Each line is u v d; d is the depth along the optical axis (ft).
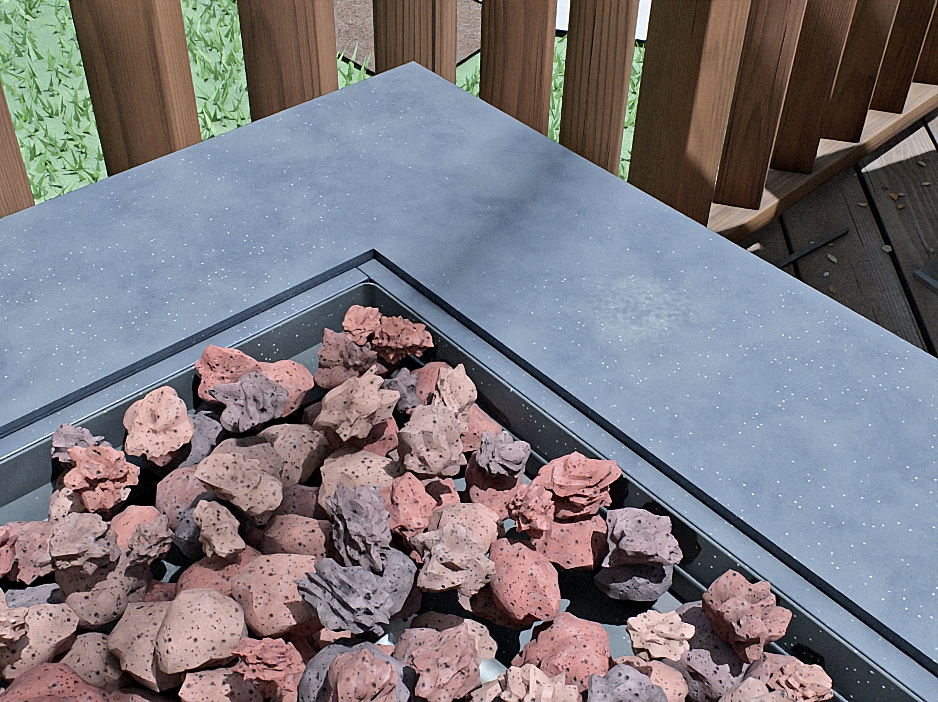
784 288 2.002
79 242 2.069
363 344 1.937
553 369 1.831
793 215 6.059
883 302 5.509
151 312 1.922
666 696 1.395
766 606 1.442
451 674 1.257
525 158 2.315
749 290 1.996
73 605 1.483
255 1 2.985
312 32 3.003
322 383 1.720
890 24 5.652
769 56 5.079
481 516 1.577
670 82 4.634
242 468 1.535
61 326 1.890
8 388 1.775
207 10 12.282
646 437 1.718
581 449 1.745
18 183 2.628
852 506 1.621
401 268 2.027
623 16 4.006
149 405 1.717
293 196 2.195
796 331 1.914
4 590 1.720
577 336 1.894
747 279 2.020
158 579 1.741
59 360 1.826
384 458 1.652
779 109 5.228
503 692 1.285
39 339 1.864
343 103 2.473
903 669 1.443
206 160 2.288
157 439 1.712
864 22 5.677
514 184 2.241
